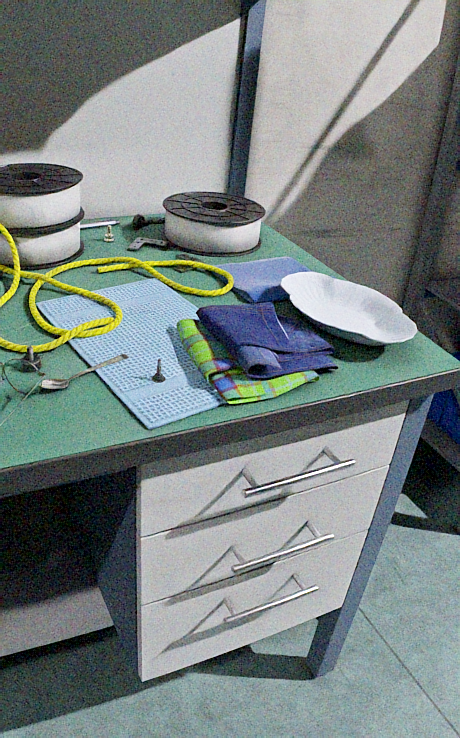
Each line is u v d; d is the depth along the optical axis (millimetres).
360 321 932
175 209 1122
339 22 1281
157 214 1292
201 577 870
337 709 1244
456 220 1787
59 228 979
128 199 1262
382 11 1311
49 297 909
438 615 1489
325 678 1312
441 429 1944
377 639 1415
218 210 1138
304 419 752
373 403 801
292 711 1233
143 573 805
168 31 1109
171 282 975
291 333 855
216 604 927
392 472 971
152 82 1152
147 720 1180
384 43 1360
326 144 1441
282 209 1483
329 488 900
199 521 806
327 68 1332
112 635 1353
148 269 1005
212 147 1287
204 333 818
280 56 1266
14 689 1193
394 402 823
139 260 1016
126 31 1073
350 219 1597
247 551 888
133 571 830
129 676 1266
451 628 1455
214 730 1177
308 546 877
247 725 1195
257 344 760
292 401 742
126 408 693
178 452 682
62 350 784
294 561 964
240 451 766
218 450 747
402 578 1591
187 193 1221
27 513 1360
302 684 1294
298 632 1417
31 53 1016
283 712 1229
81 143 1152
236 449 761
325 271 1112
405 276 1807
